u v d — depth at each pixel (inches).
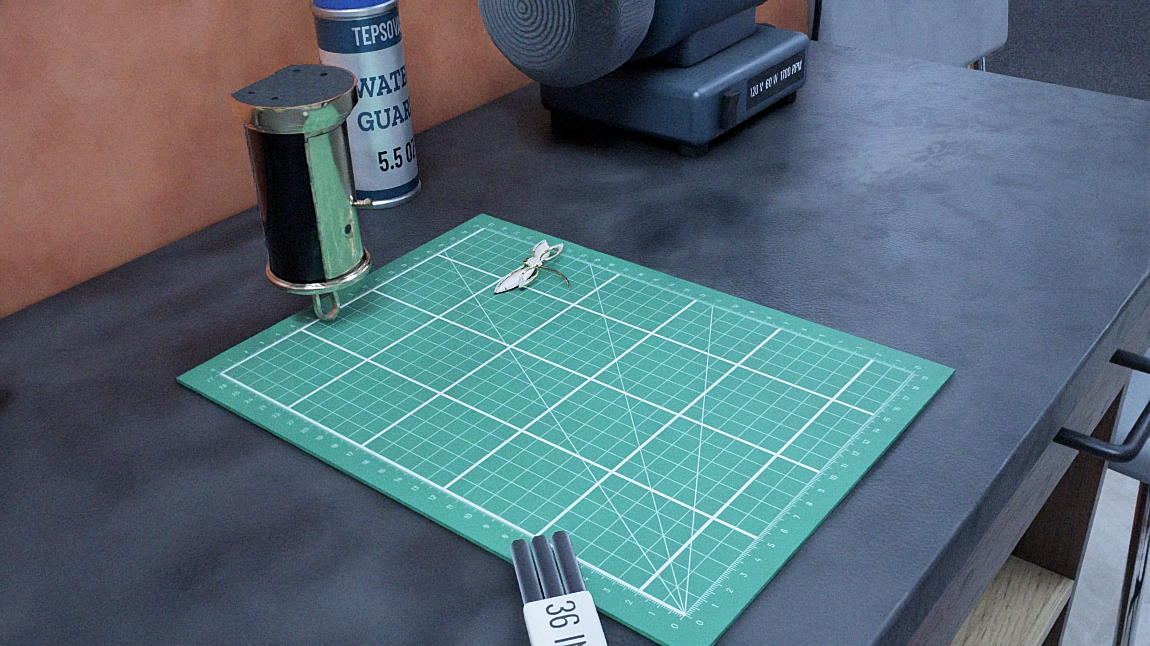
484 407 20.66
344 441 19.95
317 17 26.15
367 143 27.35
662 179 29.13
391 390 21.24
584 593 16.17
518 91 35.09
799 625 16.06
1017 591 39.45
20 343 23.41
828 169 29.27
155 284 25.36
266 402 21.06
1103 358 22.72
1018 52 134.27
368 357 22.25
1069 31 140.18
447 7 32.21
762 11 46.03
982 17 53.14
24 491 19.28
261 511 18.60
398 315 23.58
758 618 16.20
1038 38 138.35
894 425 19.74
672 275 24.82
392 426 20.27
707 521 17.82
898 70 35.41
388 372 21.77
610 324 22.96
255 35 27.48
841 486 18.41
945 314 23.01
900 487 18.51
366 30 26.00
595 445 19.58
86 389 21.87
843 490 18.33
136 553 17.85
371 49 26.25
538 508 18.23
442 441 19.84
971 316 22.91
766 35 32.52
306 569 17.40
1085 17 144.70
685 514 17.98
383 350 22.44
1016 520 24.78
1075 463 37.78
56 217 24.88
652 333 22.60
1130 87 123.18
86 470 19.71
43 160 24.26
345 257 22.17
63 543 18.12
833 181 28.64
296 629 16.35
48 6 23.36
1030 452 19.93
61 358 22.86
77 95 24.42
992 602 39.05
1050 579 39.87
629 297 23.85
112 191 25.75
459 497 18.54
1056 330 22.35
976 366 21.39
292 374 21.83
